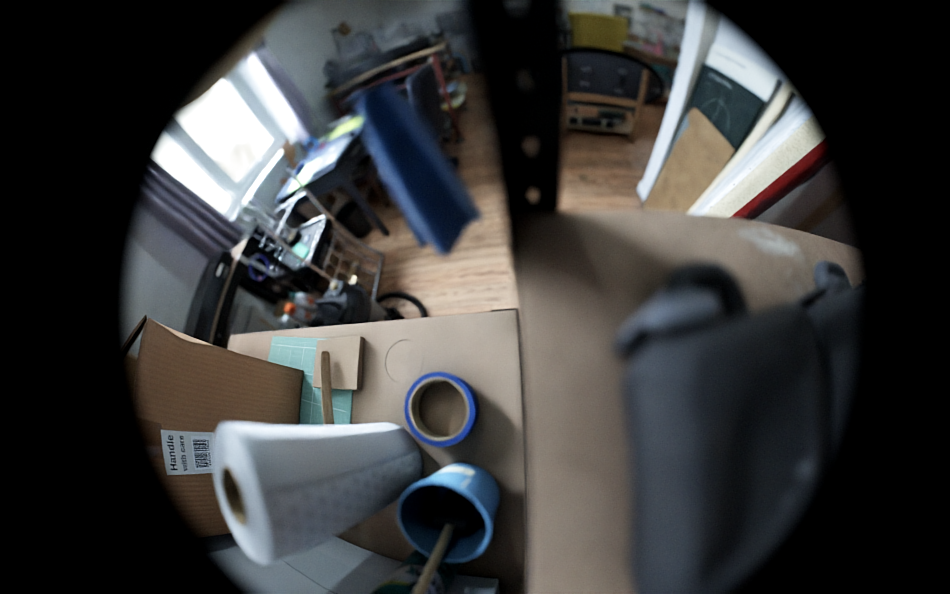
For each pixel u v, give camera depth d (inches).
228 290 22.02
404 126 3.45
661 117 75.90
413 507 7.49
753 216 9.89
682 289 3.60
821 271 2.33
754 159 8.36
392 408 11.74
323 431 6.40
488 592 6.13
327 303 34.39
